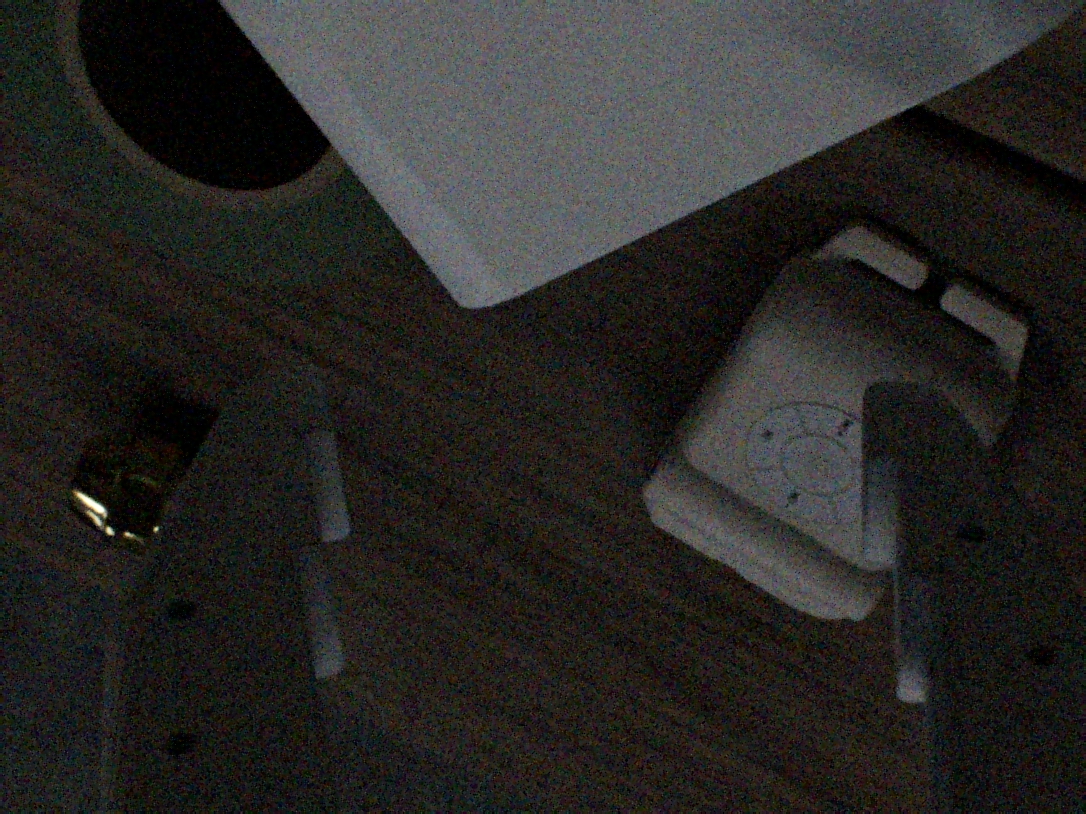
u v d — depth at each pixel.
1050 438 0.328
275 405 0.171
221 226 0.329
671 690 0.378
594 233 0.207
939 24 0.186
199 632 0.157
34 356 0.383
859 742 0.371
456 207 0.211
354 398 0.366
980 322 0.318
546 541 0.369
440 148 0.208
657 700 0.380
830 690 0.367
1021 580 0.157
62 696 1.772
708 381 0.336
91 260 0.367
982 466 0.164
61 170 0.333
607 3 0.194
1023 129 0.303
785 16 0.190
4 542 1.698
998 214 0.311
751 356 0.321
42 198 0.364
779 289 0.319
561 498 0.363
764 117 0.195
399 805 1.717
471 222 0.211
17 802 1.862
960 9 0.185
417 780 1.696
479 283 0.215
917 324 0.318
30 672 1.769
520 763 0.399
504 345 0.350
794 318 0.316
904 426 0.167
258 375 0.175
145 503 0.370
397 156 0.210
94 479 0.371
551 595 0.375
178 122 0.332
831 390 0.319
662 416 0.348
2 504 0.405
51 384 0.385
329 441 0.170
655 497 0.337
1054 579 0.157
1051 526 0.336
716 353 0.338
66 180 0.334
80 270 0.369
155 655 0.155
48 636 1.740
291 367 0.176
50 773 1.828
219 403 0.375
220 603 0.158
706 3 0.191
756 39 0.192
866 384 0.317
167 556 0.161
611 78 0.198
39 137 0.331
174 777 0.149
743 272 0.329
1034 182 0.308
